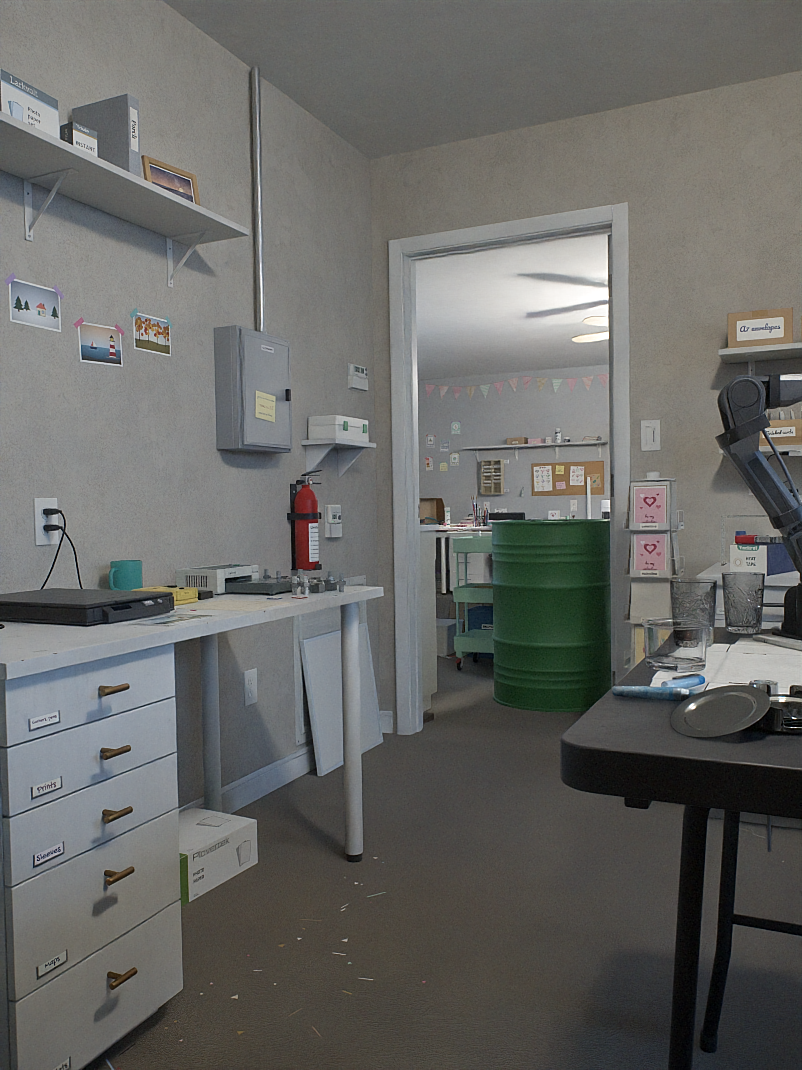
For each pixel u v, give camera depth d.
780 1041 1.568
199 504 2.666
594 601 4.103
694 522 3.193
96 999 1.476
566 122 3.335
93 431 2.274
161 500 2.511
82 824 1.448
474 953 1.893
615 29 2.710
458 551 5.099
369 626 3.683
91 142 2.077
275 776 3.017
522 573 4.107
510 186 3.438
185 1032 1.625
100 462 2.296
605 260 5.291
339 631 3.399
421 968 1.836
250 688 2.898
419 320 6.913
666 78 3.029
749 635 1.501
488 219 3.481
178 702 2.577
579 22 2.667
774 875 2.261
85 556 2.249
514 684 4.159
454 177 3.535
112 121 2.130
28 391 2.086
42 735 1.373
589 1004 1.694
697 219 3.148
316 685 3.206
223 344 2.713
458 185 3.529
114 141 2.129
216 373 2.729
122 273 2.370
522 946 1.920
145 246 2.451
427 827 2.640
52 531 2.143
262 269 2.897
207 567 2.329
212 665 2.574
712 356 3.145
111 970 1.507
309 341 3.247
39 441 2.116
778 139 3.026
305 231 3.222
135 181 2.102
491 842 2.514
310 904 2.140
